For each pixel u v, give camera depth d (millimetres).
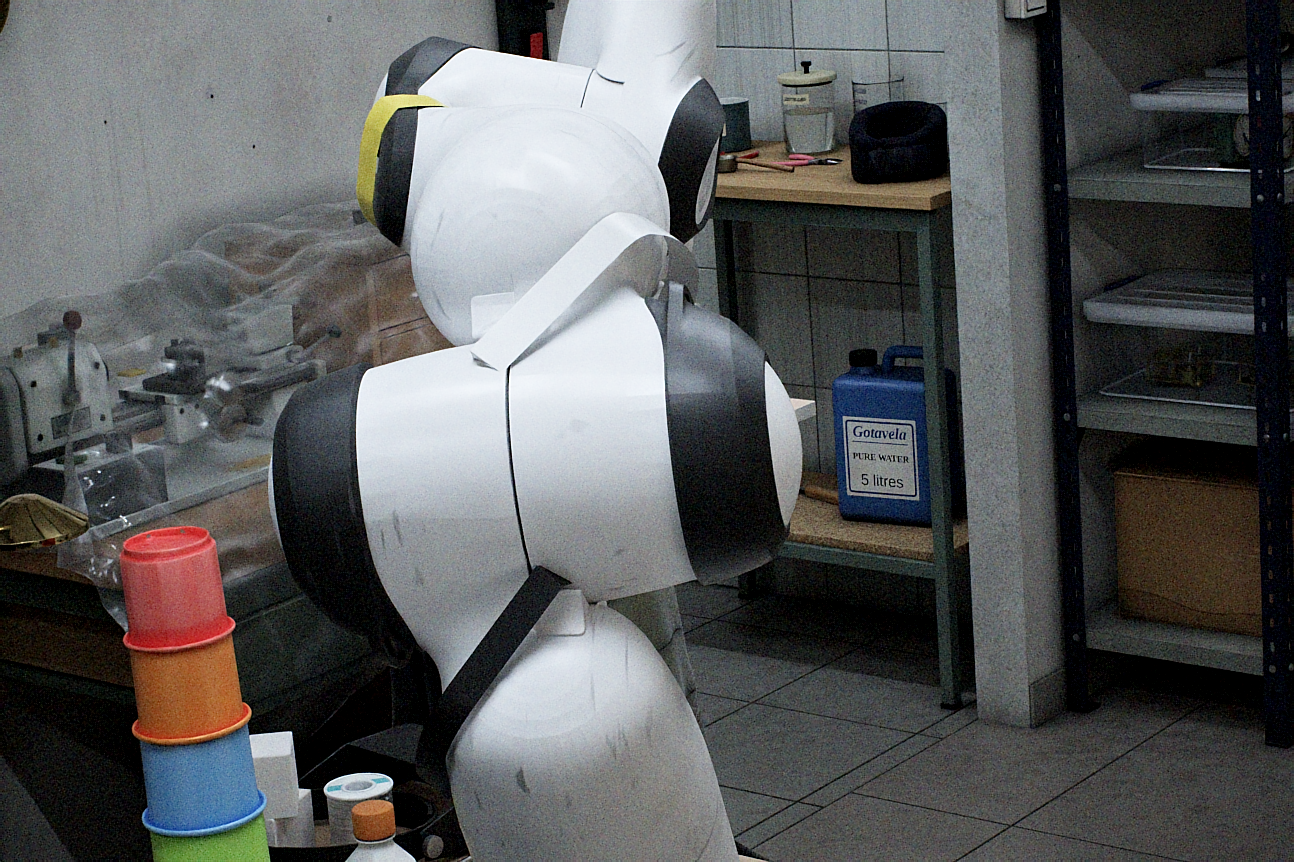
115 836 3368
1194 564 4837
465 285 1267
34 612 3038
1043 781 4660
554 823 1222
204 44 3361
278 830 2467
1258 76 4480
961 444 5332
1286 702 4700
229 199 3412
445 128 1414
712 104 1626
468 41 3697
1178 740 4786
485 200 1264
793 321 5500
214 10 3368
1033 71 4711
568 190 1267
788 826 4563
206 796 2197
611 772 1213
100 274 3275
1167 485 4832
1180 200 4612
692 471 1203
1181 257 5133
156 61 3309
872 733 4921
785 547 5142
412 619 1236
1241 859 4313
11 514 2300
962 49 4669
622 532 1213
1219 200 4571
